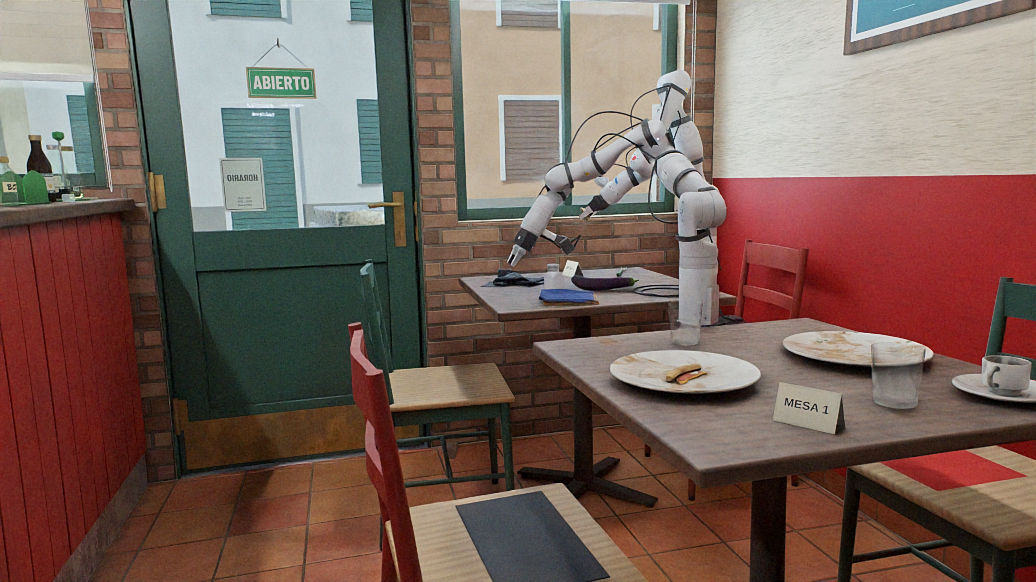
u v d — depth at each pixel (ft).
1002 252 5.881
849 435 3.336
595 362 4.699
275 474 8.994
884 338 4.922
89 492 6.810
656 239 10.116
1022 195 5.690
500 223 9.499
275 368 9.119
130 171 8.295
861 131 7.310
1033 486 4.895
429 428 9.685
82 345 6.844
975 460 5.320
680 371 4.200
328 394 9.341
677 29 9.943
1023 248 5.707
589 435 8.122
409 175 9.141
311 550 7.140
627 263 10.058
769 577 4.593
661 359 4.566
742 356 4.768
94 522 6.900
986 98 5.943
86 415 6.858
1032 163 5.598
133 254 8.433
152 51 8.209
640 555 6.899
